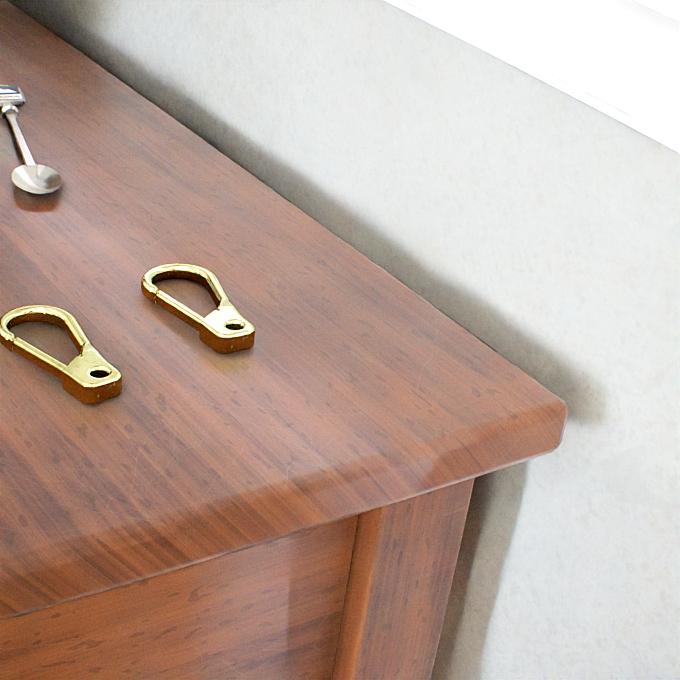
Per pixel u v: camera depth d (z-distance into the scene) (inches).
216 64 28.14
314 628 21.86
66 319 19.98
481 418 19.55
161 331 20.51
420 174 23.62
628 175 19.83
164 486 17.29
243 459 18.00
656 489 20.58
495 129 21.90
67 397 18.71
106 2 31.46
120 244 22.72
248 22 26.91
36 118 26.91
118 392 18.80
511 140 21.66
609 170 20.11
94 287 21.39
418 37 22.94
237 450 18.16
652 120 18.71
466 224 22.93
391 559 21.33
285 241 23.54
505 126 21.70
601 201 20.37
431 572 22.08
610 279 20.54
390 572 21.47
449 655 25.63
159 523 16.72
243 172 25.79
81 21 32.65
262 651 21.41
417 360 20.70
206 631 20.45
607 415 21.14
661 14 17.84
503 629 24.18
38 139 26.03
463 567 24.78
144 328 20.52
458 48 22.21
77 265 21.93
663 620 20.94
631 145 19.66
